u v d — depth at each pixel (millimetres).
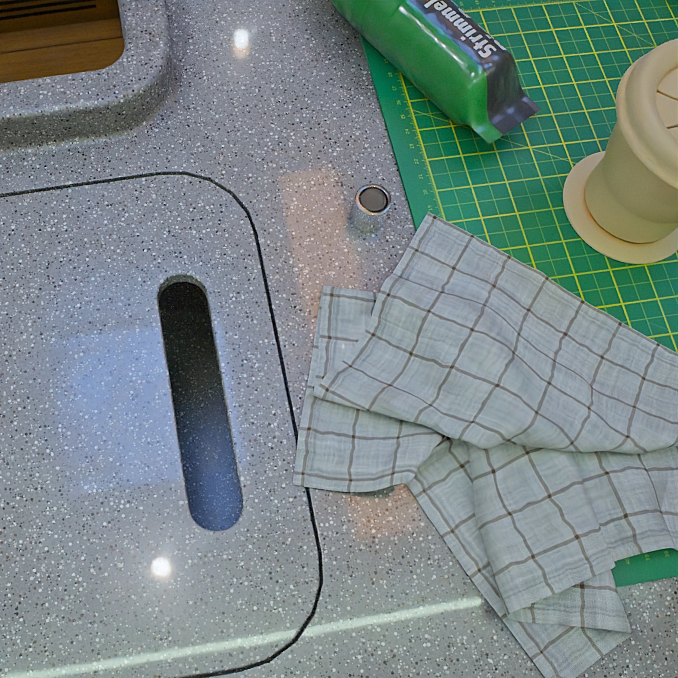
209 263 433
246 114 464
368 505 389
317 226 440
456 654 367
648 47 479
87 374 412
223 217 442
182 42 481
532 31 482
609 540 380
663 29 484
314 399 405
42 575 379
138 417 404
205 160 453
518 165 450
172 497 391
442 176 448
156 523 387
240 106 466
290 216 442
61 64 1611
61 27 1643
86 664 366
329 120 463
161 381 411
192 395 595
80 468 396
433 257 429
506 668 365
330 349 413
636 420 386
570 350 411
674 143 342
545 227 437
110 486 393
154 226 440
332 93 469
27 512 389
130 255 434
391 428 398
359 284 428
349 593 376
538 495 378
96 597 376
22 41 1631
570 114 462
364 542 384
